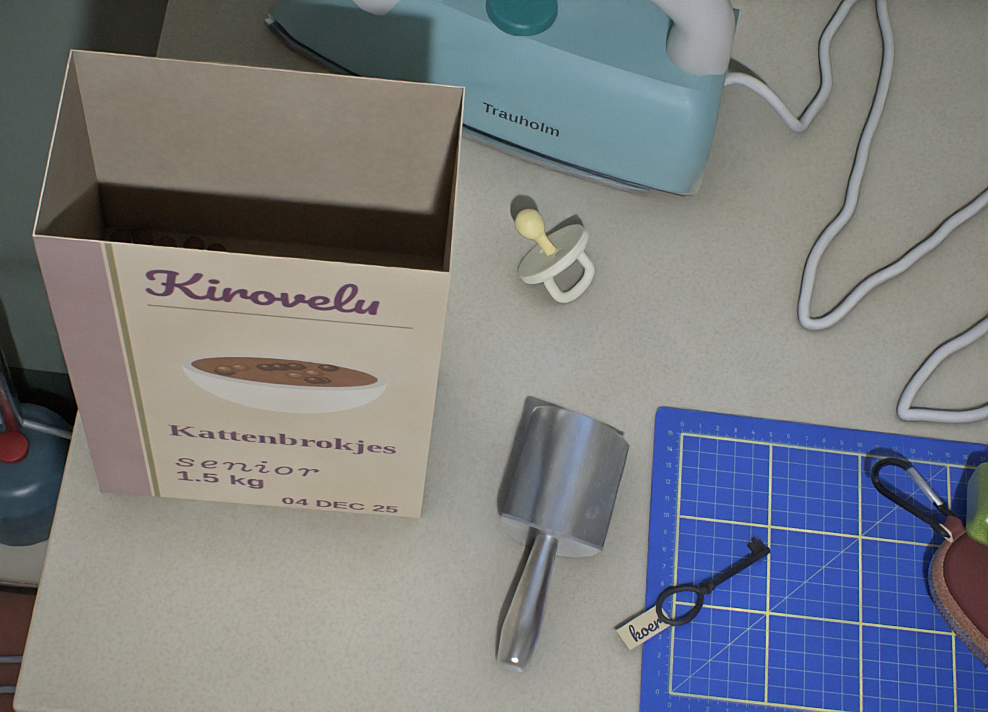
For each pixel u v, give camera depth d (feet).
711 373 3.395
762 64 3.744
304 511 3.194
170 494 3.171
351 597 3.128
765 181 3.609
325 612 3.111
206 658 3.055
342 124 2.695
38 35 4.363
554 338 3.400
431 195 2.852
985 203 3.610
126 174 2.844
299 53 3.652
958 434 3.382
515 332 3.399
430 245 2.985
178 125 2.719
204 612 3.092
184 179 2.848
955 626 3.118
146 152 2.787
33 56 4.440
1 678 5.865
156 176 2.844
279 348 2.671
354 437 2.928
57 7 4.262
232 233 2.983
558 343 3.396
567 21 3.435
